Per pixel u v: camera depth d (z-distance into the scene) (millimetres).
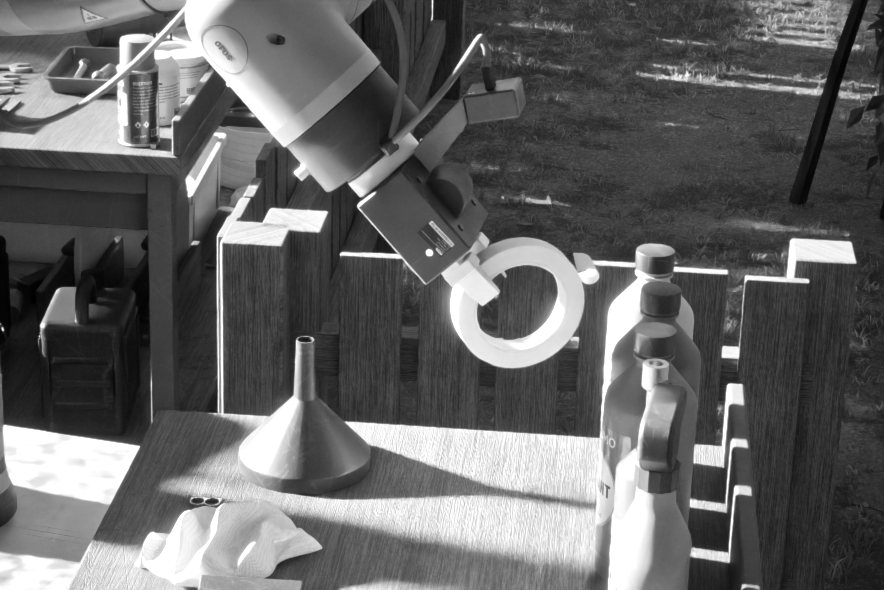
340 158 1742
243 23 1717
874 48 7059
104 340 3688
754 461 3204
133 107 3469
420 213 1746
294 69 1723
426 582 1963
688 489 1945
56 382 3712
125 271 4486
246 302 3138
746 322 3127
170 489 2119
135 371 3848
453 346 3180
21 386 3942
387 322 3179
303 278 3187
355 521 2068
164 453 2192
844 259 3112
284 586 1894
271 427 2145
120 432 3751
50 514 2334
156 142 3496
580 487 2148
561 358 3193
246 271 3121
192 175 4826
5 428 2528
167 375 3618
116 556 1991
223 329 3157
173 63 3592
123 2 1949
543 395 3198
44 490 2386
